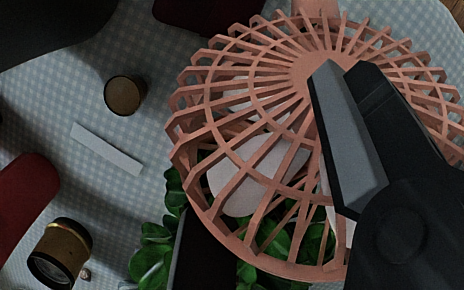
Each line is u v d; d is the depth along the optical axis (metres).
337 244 0.052
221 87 0.070
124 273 0.474
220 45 0.306
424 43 0.346
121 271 0.469
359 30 0.087
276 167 0.088
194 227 0.083
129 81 0.251
